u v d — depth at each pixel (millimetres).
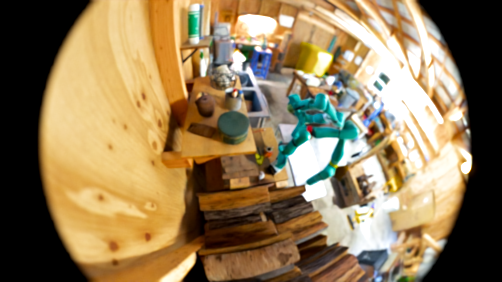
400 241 988
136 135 243
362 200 1356
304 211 749
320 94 620
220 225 494
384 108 2399
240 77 1615
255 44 2864
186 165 445
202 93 509
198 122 477
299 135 691
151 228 226
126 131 200
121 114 178
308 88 2278
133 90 214
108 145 138
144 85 264
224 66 558
